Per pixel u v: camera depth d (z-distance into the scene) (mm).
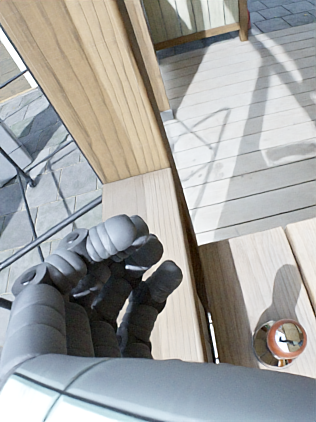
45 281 76
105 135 271
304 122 1546
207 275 344
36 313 63
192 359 198
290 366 259
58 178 1855
